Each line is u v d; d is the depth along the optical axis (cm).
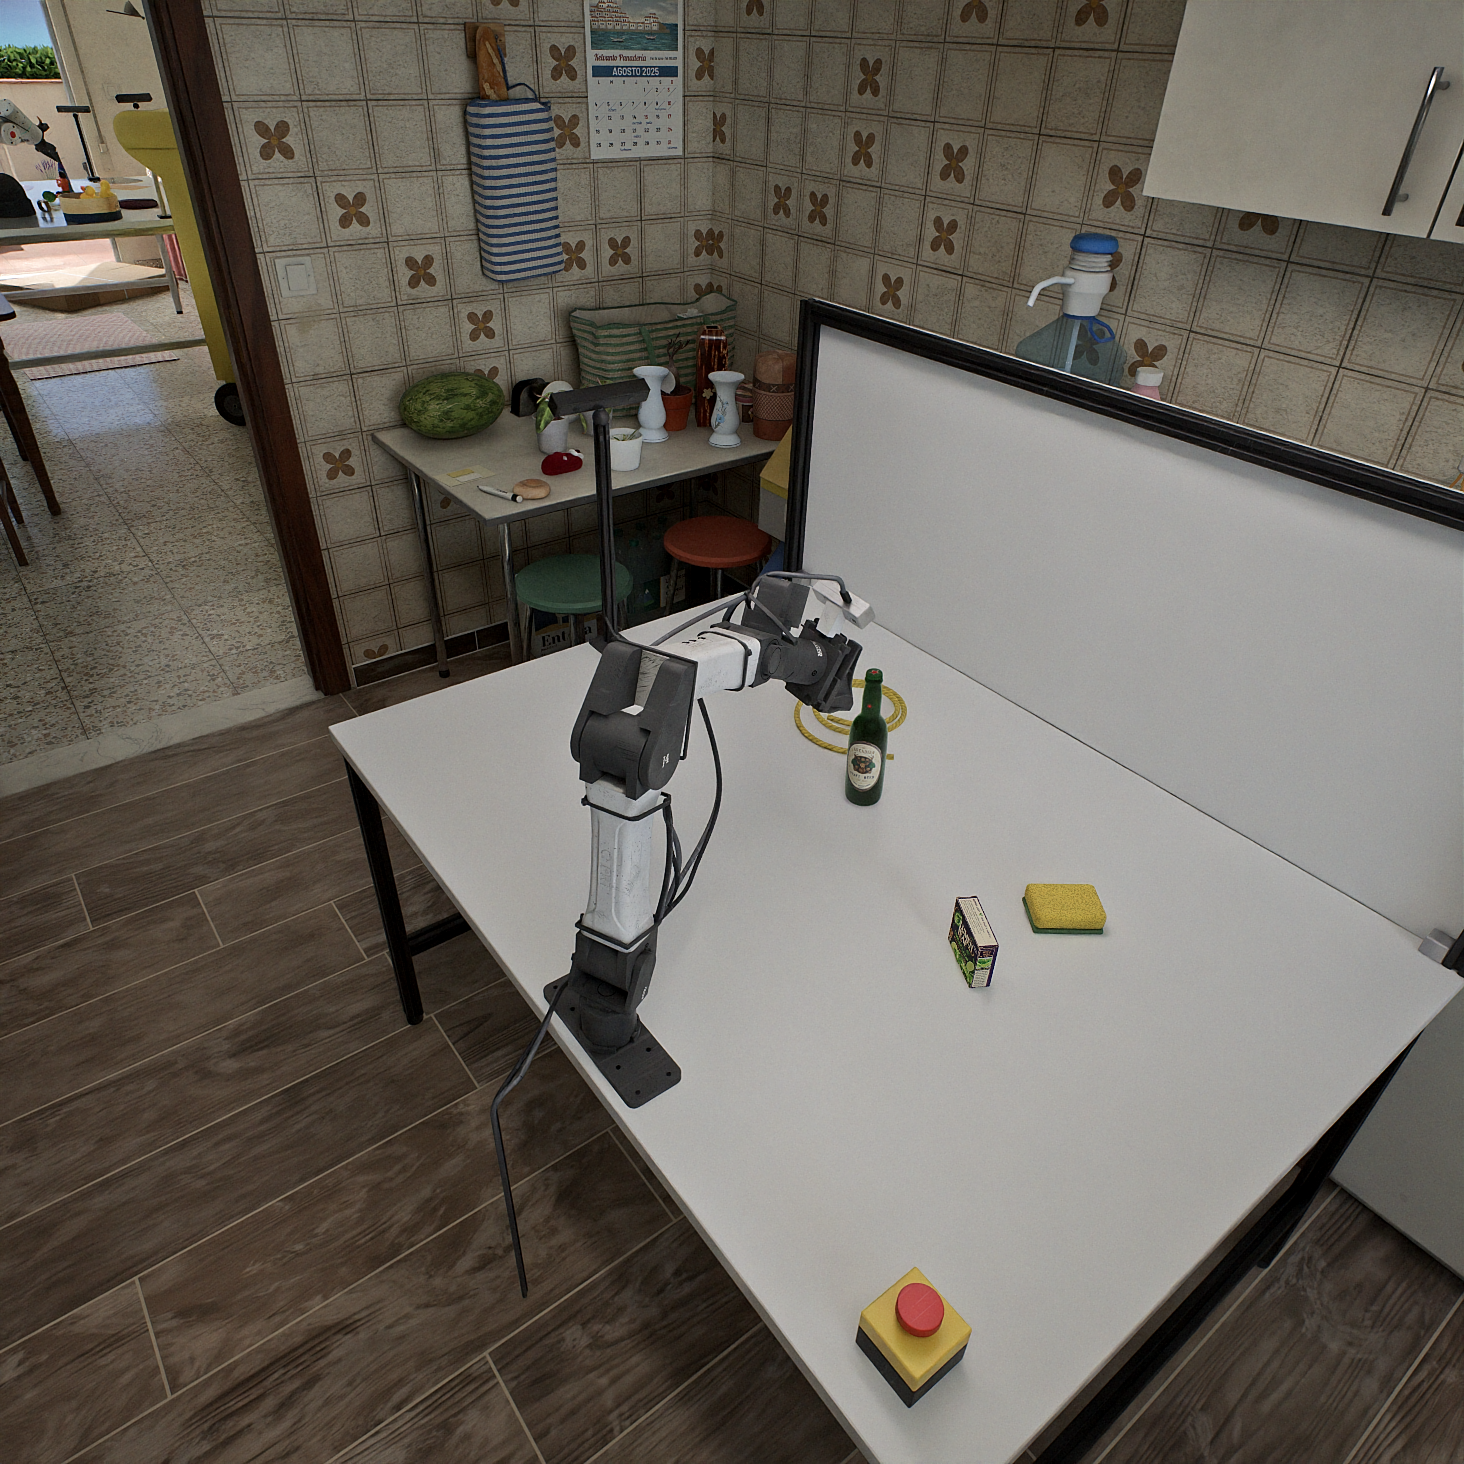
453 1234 170.4
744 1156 105.0
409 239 255.7
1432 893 130.5
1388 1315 164.1
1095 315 201.1
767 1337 158.5
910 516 182.4
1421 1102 154.3
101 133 715.1
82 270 713.4
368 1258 166.7
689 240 303.5
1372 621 125.3
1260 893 139.6
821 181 265.1
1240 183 153.9
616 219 286.5
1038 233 220.7
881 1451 83.6
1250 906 137.5
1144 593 149.5
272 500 269.8
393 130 242.0
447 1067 197.2
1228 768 148.0
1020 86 212.8
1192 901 137.9
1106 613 156.0
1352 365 180.6
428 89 242.4
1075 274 196.1
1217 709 146.3
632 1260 167.7
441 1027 205.0
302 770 272.4
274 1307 160.0
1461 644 118.3
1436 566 117.7
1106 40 195.8
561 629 322.0
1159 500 142.7
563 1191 177.2
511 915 132.0
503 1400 150.2
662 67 273.5
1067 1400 87.4
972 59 219.5
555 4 250.5
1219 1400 153.1
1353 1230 175.6
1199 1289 145.1
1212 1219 100.9
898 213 248.8
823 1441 147.1
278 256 239.9
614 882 103.7
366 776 155.0
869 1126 108.3
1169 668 150.3
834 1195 101.8
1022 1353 90.2
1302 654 133.7
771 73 266.5
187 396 526.5
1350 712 131.2
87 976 213.0
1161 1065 115.8
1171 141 159.9
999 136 220.5
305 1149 182.2
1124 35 192.9
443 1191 176.5
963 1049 116.8
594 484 245.6
